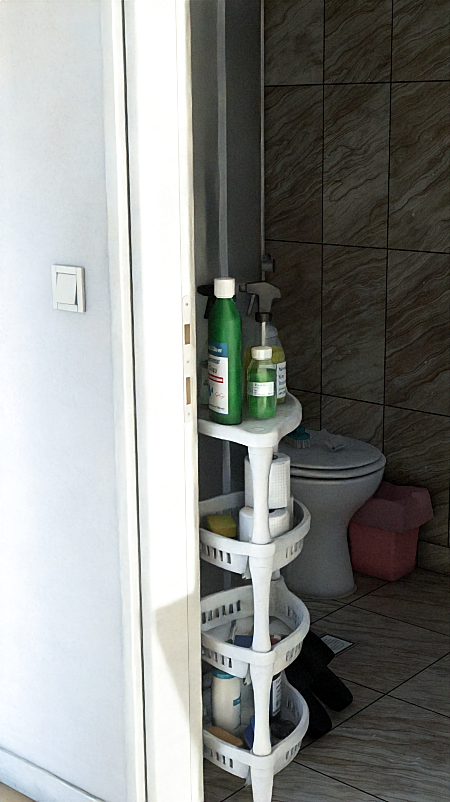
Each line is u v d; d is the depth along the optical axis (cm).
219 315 219.2
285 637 244.9
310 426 402.7
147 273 203.2
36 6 210.6
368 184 369.5
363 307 379.3
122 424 210.7
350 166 372.6
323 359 393.8
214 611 255.8
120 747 233.9
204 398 234.2
